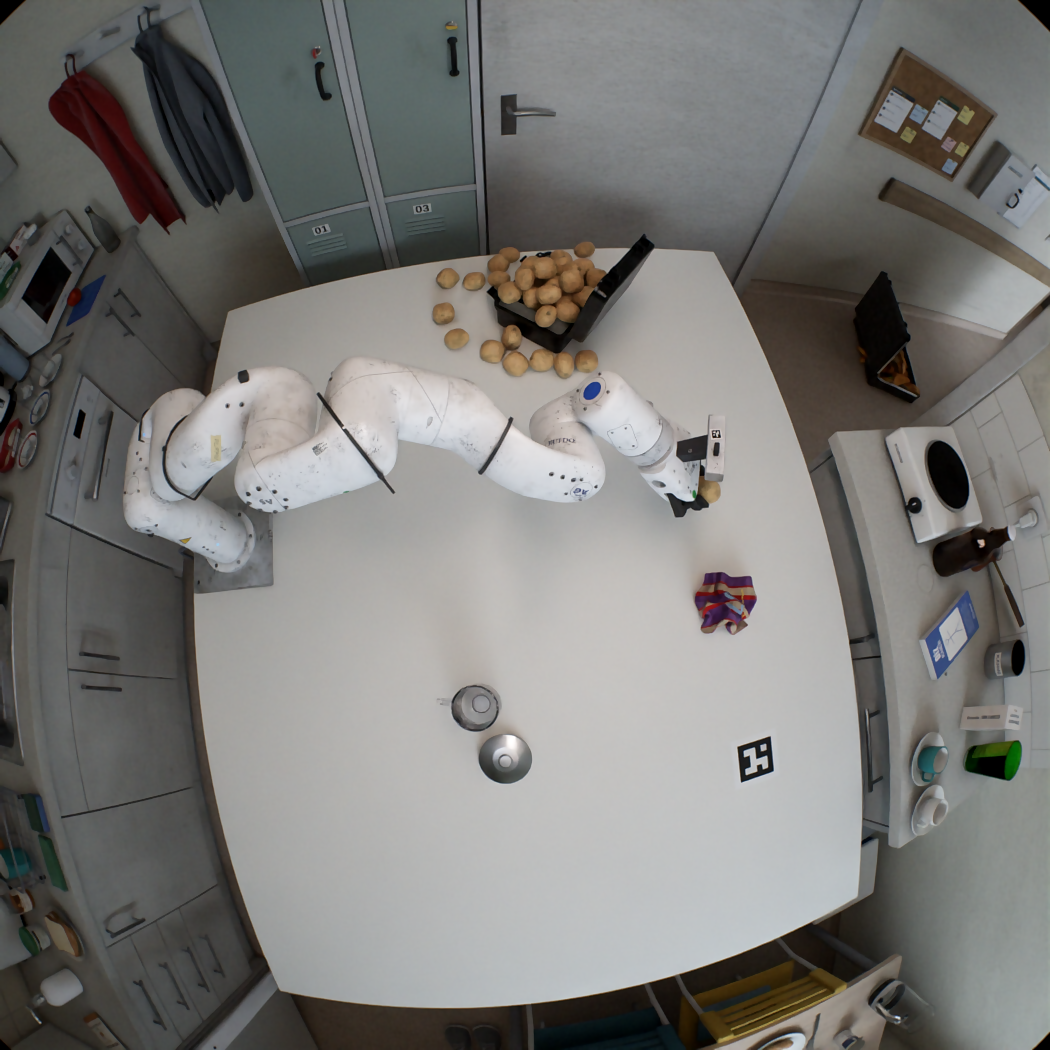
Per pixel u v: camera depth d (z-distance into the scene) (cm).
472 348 98.4
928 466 74.9
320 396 46.2
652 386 96.6
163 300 139.4
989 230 124.0
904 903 85.4
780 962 120.9
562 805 74.6
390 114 73.8
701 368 98.4
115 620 109.9
